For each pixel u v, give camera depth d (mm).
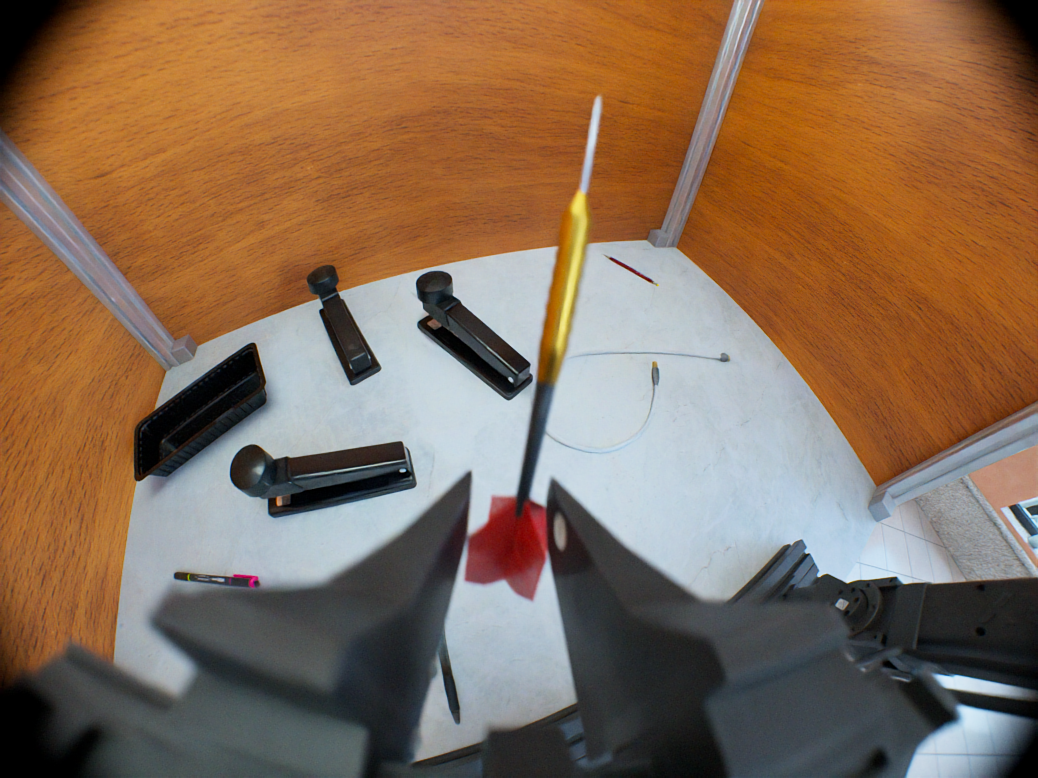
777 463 411
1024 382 161
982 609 67
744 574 312
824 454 429
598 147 507
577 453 398
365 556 52
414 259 562
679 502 369
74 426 183
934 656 74
